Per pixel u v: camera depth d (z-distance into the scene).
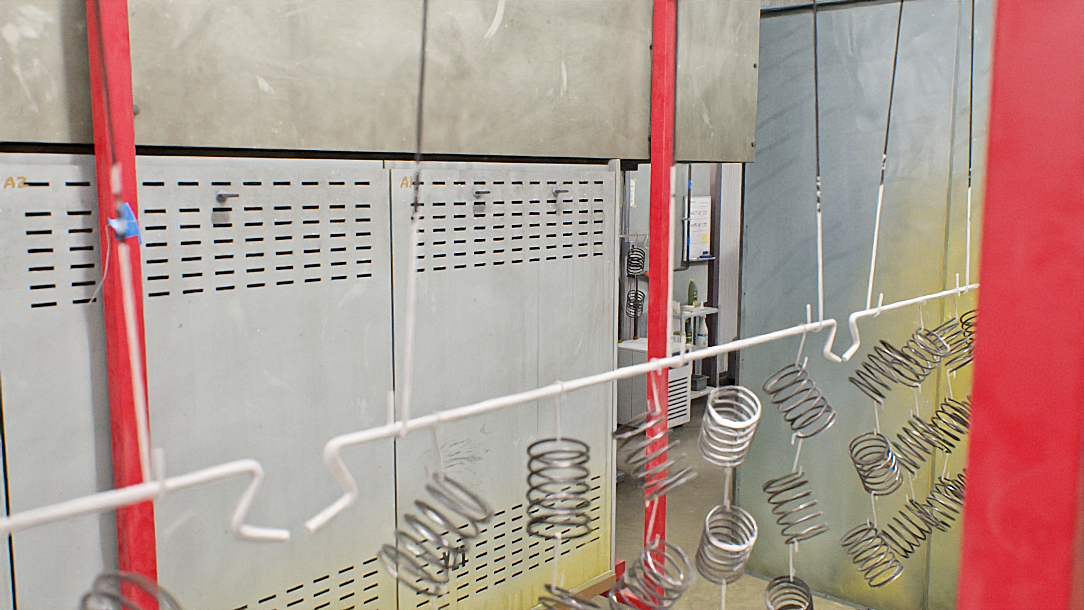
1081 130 0.640
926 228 3.795
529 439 2.874
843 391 4.094
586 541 3.132
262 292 2.148
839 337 4.082
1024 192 0.667
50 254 1.802
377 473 2.445
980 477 0.705
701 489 5.675
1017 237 0.673
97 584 0.744
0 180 1.726
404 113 2.432
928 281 3.810
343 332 2.325
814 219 4.106
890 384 3.953
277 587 2.249
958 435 3.789
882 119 3.870
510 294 2.755
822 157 4.056
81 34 1.828
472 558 2.736
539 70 2.792
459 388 2.636
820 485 4.207
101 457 1.909
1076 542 0.677
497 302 2.718
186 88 1.994
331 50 2.252
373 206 2.359
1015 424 0.686
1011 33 0.663
